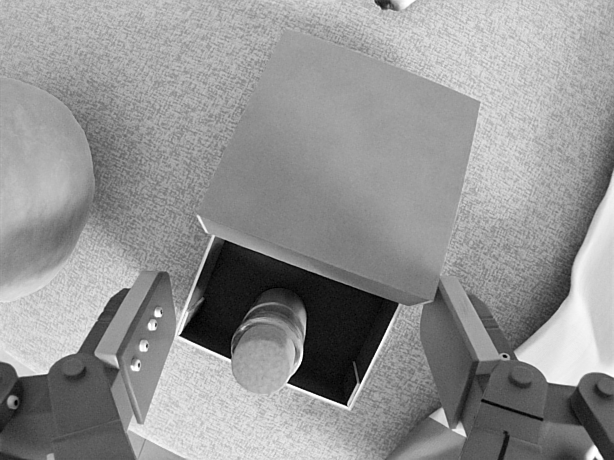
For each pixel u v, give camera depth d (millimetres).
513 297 143
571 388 80
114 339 87
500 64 137
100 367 78
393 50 138
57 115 109
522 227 141
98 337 93
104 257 145
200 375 147
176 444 149
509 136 139
